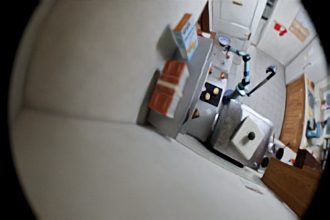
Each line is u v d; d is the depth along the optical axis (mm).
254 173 768
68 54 158
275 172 402
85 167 139
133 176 216
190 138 1204
